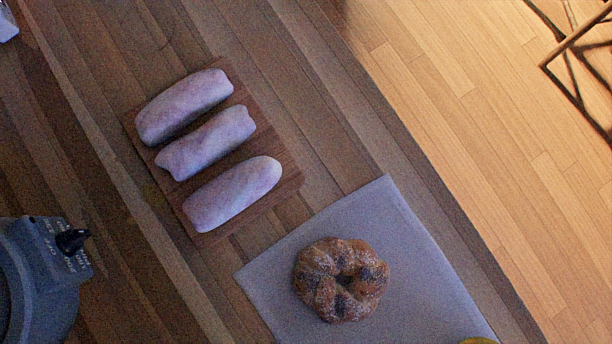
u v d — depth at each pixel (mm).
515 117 1382
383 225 432
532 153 1365
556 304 1297
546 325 1287
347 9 1427
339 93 451
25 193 432
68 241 370
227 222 419
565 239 1327
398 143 444
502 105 1387
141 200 433
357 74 454
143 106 434
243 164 396
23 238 343
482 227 1330
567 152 1368
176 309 418
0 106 445
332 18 1421
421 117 1377
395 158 442
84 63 453
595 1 1451
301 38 459
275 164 394
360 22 1421
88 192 433
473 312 420
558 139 1373
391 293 422
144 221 430
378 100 451
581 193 1349
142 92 449
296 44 458
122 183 435
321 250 404
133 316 417
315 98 450
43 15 461
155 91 449
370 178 439
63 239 370
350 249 403
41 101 447
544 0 1446
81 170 437
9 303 328
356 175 439
